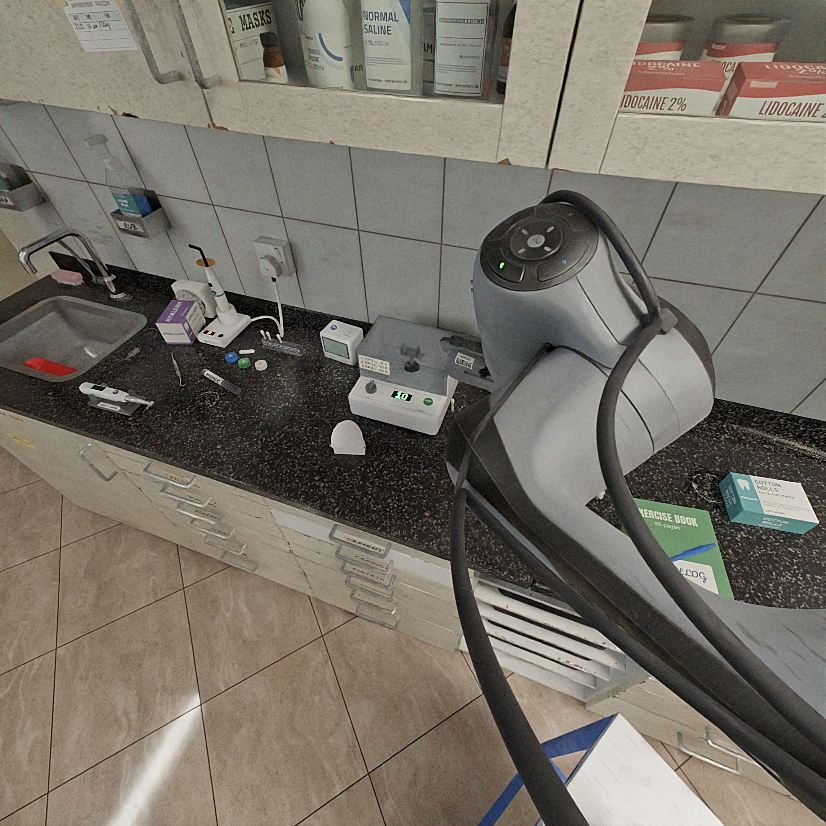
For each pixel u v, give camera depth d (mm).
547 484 237
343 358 1129
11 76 644
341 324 1123
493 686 106
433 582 974
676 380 246
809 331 803
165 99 582
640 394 246
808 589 747
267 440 972
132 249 1292
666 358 246
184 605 1575
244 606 1569
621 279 255
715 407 973
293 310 1224
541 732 1318
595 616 178
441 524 829
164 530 1533
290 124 546
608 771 644
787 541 804
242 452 951
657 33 522
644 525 140
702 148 424
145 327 1259
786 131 397
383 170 859
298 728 1330
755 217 707
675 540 799
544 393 260
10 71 638
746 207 702
